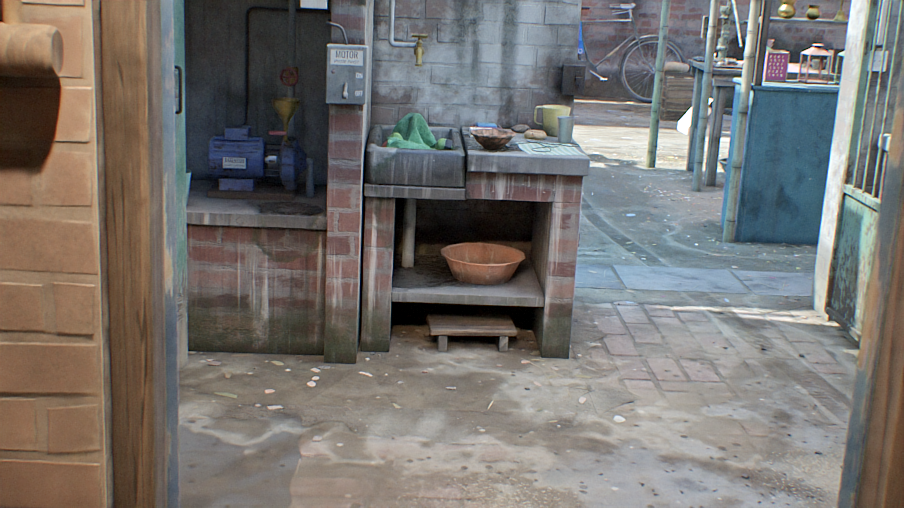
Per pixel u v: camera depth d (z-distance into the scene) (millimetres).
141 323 1595
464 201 4863
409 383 4091
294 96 4392
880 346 1736
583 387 4139
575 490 3338
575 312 5005
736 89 6565
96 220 1528
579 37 5031
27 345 1565
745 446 3705
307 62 4579
